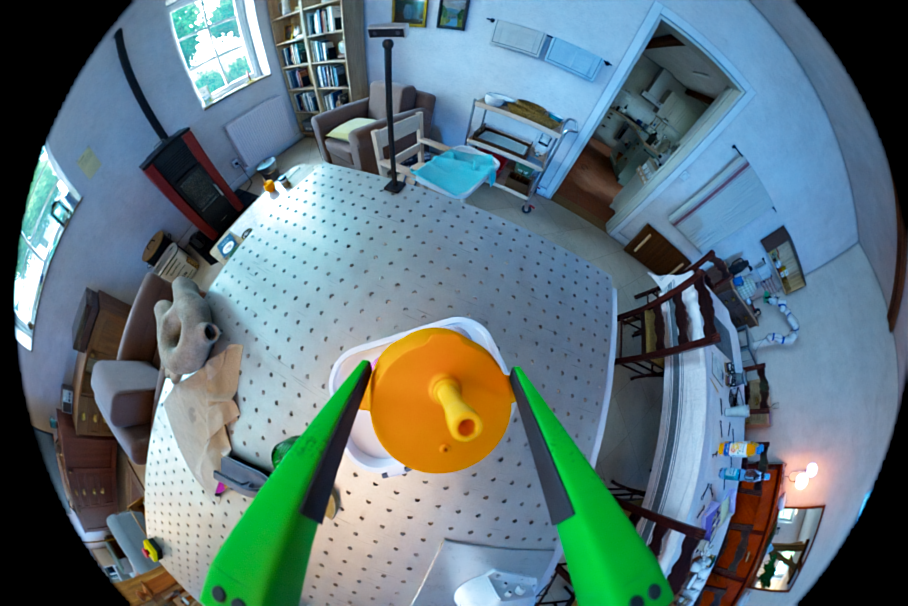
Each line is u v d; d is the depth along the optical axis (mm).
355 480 329
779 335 808
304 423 352
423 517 321
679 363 881
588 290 631
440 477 367
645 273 2028
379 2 652
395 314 490
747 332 1228
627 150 2604
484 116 1507
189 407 260
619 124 3200
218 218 1143
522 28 736
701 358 731
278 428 330
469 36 910
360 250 537
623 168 2654
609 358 553
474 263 584
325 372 406
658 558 297
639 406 1365
